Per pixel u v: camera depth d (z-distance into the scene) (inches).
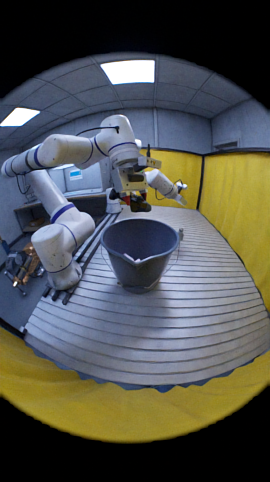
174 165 53.19
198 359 10.57
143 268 15.26
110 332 15.55
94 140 11.13
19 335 10.82
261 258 17.99
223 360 8.59
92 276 25.33
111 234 21.38
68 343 13.53
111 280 24.44
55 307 18.83
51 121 44.74
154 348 13.16
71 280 21.04
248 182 19.98
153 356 12.11
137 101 39.00
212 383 5.30
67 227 20.07
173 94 24.82
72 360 10.97
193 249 32.37
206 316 16.53
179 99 28.79
